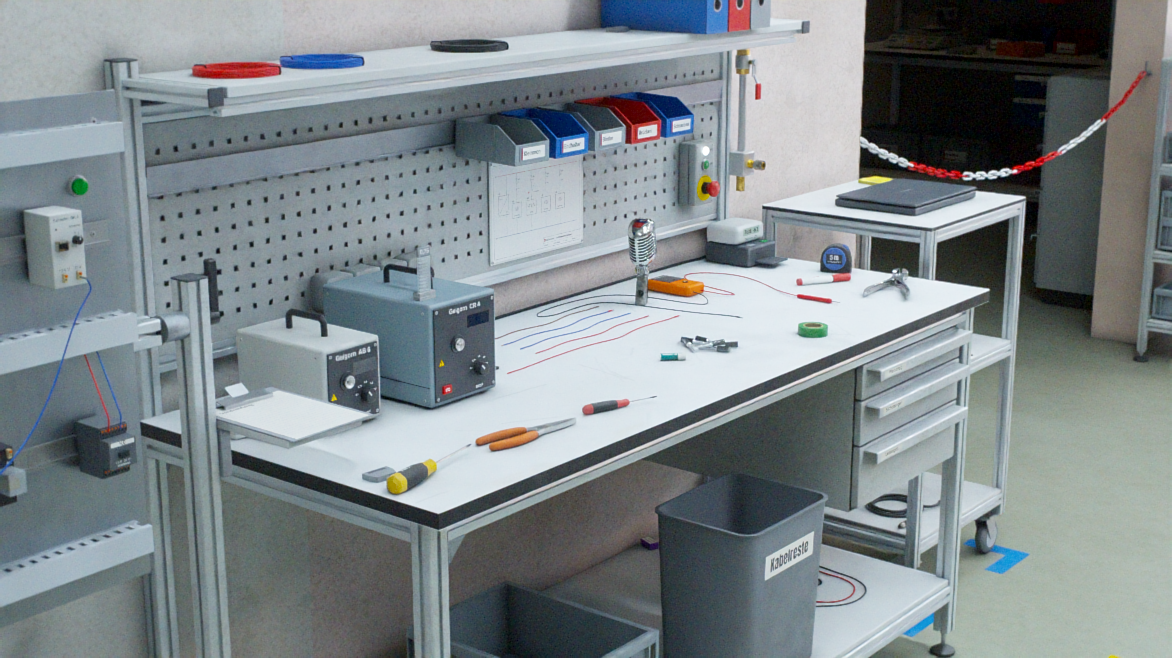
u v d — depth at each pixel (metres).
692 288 3.718
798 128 4.455
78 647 2.889
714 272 3.962
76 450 2.363
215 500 2.580
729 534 3.272
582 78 3.662
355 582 3.403
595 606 3.806
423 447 2.721
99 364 2.372
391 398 2.983
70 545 2.373
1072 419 5.795
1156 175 6.318
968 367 3.774
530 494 2.661
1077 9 9.374
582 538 3.990
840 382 3.494
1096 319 6.837
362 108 3.164
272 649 3.251
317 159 3.088
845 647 3.598
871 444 3.539
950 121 10.000
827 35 4.494
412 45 3.285
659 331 3.433
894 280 3.812
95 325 2.308
